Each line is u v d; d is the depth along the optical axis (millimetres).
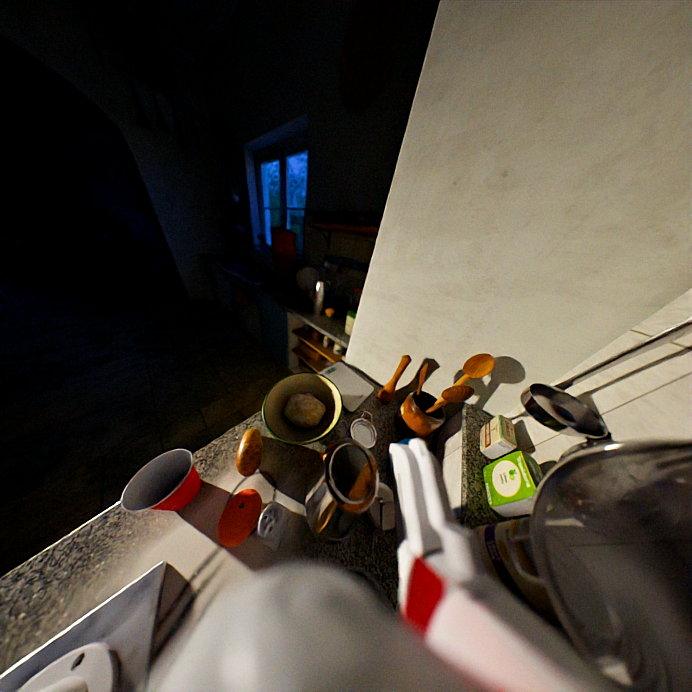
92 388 1236
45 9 1248
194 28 1527
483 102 275
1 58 2416
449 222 354
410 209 394
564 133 237
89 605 201
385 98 862
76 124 4056
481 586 72
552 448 253
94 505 764
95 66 1461
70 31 1336
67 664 165
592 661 85
